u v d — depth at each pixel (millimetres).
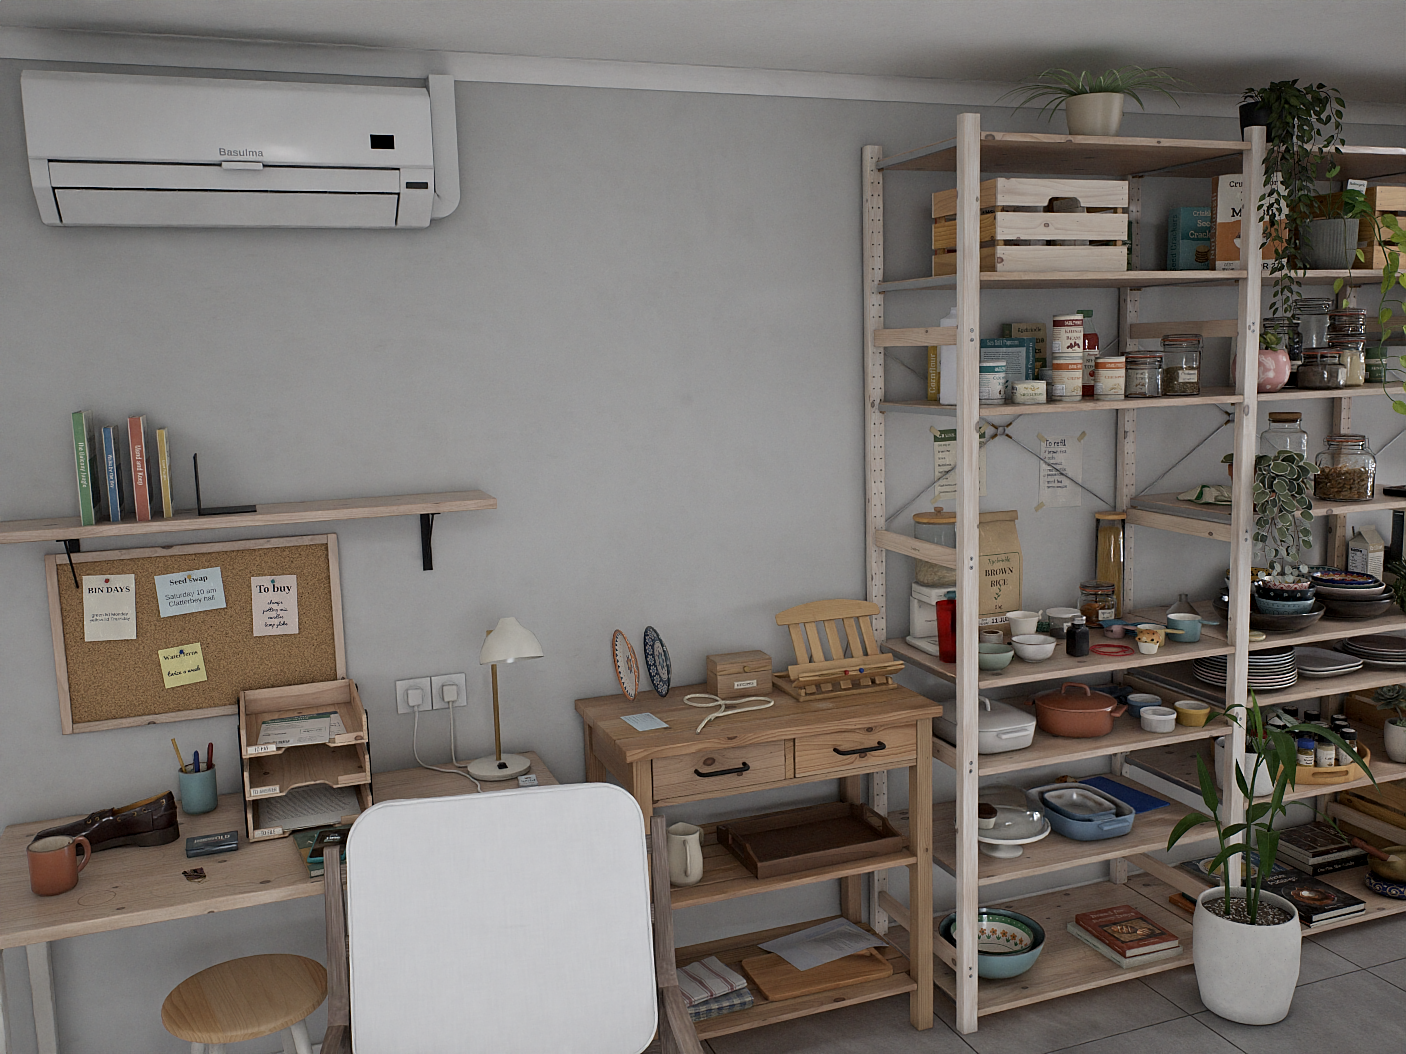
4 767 2781
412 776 3027
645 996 2315
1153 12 2718
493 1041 2243
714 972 3153
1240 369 3255
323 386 2924
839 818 3379
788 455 3371
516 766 3009
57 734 2812
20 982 2847
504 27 2691
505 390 3077
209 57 2747
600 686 3260
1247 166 3182
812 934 3456
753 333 3292
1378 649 3666
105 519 2700
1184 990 3360
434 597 3077
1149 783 3957
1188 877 3623
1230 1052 3066
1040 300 3596
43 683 2789
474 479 3077
